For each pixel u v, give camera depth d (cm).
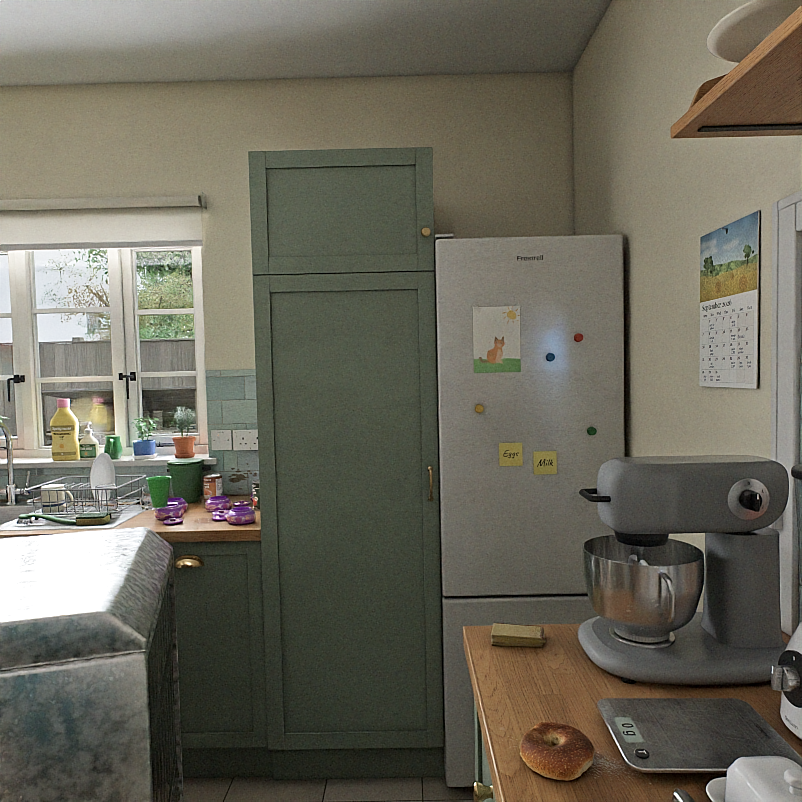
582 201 251.9
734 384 136.8
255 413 269.4
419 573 210.9
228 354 268.7
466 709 207.2
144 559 163.2
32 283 284.7
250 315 267.9
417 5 212.5
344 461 209.2
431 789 214.2
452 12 217.1
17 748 117.2
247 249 266.5
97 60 244.4
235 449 267.0
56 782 119.3
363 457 209.1
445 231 265.8
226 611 213.9
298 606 211.6
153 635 143.3
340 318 206.9
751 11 92.5
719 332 143.0
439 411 202.9
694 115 103.1
